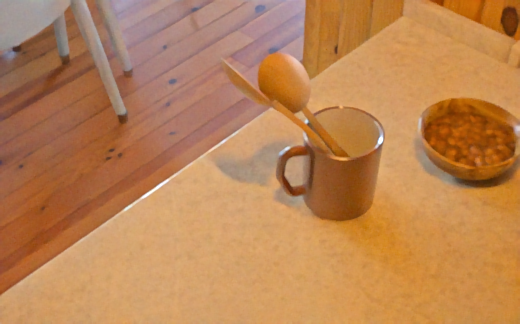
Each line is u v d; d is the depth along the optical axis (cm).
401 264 85.4
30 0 201.8
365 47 112.2
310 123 87.1
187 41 267.1
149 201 91.6
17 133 235.1
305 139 85.1
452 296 82.5
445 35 114.3
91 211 213.9
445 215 90.3
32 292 82.6
